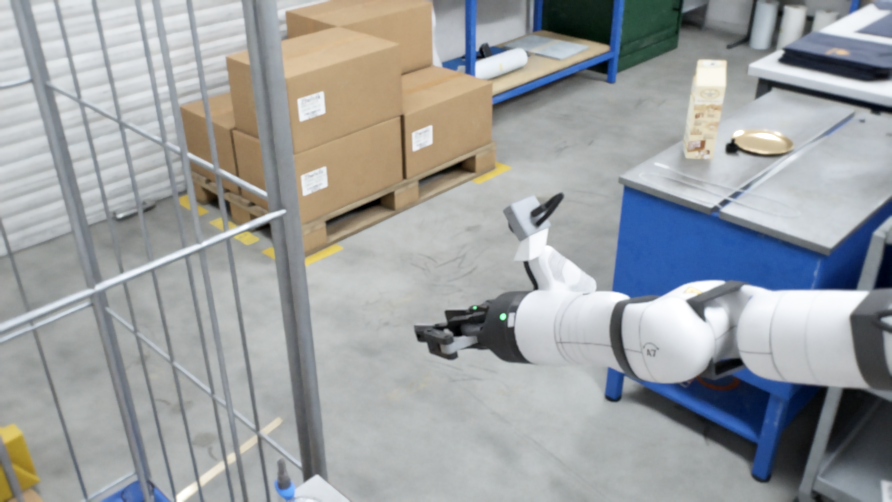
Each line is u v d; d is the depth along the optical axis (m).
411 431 2.457
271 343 2.839
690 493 2.242
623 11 5.103
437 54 4.597
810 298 0.614
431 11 3.926
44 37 3.214
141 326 2.933
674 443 2.407
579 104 4.824
